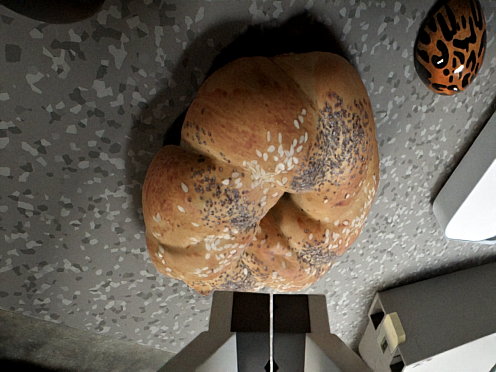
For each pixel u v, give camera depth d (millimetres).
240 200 153
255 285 197
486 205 256
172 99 148
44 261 169
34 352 1557
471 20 169
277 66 145
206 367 104
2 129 131
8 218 151
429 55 174
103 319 204
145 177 163
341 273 269
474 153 235
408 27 170
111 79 135
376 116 194
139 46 132
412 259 297
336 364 110
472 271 346
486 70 205
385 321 303
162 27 132
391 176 227
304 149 150
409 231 271
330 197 171
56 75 128
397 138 210
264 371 120
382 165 218
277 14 144
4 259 161
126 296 201
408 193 244
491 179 239
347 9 154
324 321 121
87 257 176
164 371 98
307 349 118
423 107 203
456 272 339
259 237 180
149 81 141
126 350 1778
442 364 324
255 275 188
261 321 117
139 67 136
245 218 158
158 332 229
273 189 159
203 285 185
